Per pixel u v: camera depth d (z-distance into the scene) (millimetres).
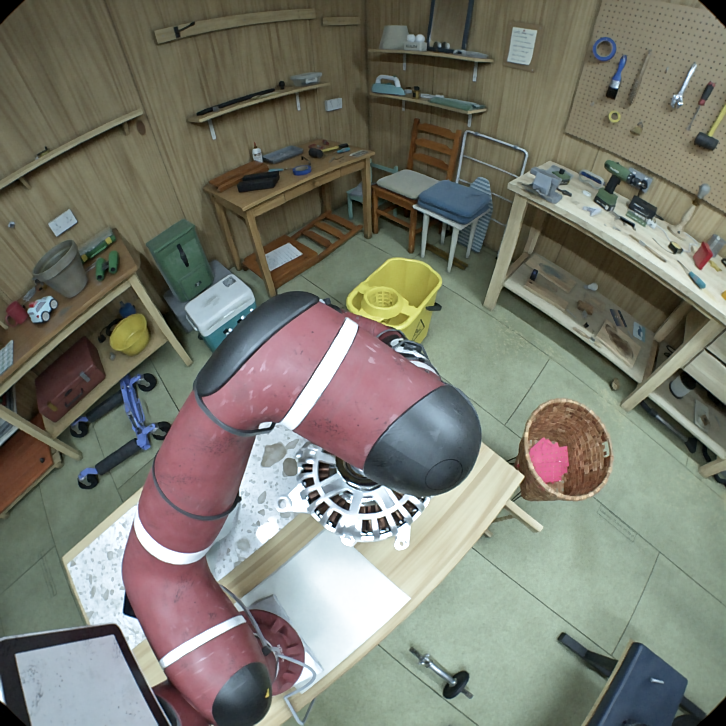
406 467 239
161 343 1643
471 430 256
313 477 583
